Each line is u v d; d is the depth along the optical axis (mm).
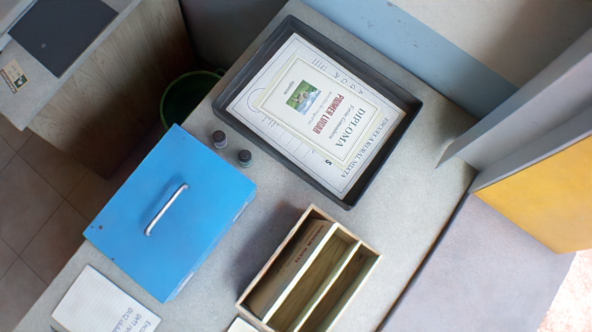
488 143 781
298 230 862
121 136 1710
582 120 539
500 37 719
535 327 774
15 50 1186
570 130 561
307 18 1021
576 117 565
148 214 789
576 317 1614
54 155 1863
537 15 628
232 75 974
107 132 1595
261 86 960
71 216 1779
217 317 812
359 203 885
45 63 1129
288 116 935
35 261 1713
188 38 1700
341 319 811
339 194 885
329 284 735
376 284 832
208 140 927
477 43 768
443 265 823
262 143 879
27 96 1140
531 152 661
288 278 735
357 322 808
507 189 764
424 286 810
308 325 802
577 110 561
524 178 698
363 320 809
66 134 1369
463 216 854
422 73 954
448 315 790
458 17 751
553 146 588
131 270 756
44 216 1776
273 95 950
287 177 902
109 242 771
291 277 728
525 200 749
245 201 811
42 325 798
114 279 833
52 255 1723
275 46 994
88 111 1405
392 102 951
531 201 738
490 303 795
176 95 1733
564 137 567
